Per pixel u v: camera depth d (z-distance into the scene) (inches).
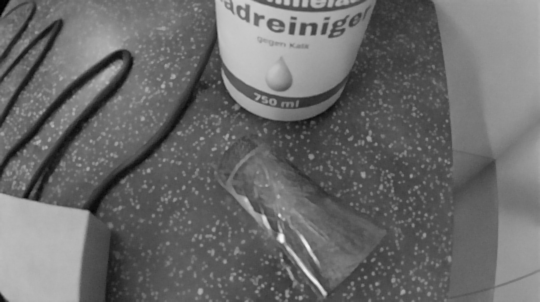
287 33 5.53
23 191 6.83
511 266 14.85
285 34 5.56
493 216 18.09
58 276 5.27
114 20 9.39
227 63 7.18
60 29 9.26
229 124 8.19
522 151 16.08
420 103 8.76
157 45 9.04
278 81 6.70
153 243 7.00
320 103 7.67
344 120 8.41
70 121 8.00
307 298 6.76
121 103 8.27
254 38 5.86
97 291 6.04
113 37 9.12
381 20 9.88
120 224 7.11
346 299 6.78
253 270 6.93
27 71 8.36
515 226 15.51
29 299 4.95
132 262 6.81
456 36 11.86
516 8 9.50
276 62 6.22
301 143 8.10
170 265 6.85
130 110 8.20
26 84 8.40
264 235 7.23
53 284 5.19
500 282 15.44
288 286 6.84
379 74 9.04
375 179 7.85
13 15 9.80
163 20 9.42
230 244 7.11
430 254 7.21
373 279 6.96
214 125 8.16
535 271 12.33
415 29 9.86
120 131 7.97
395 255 7.18
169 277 6.75
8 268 5.10
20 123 7.90
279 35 5.60
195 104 8.36
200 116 8.23
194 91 8.50
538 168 14.25
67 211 5.80
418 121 8.54
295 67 6.29
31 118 7.97
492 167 19.24
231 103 8.42
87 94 8.33
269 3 5.05
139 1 9.74
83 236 5.65
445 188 7.86
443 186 7.88
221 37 6.73
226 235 7.18
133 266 6.78
